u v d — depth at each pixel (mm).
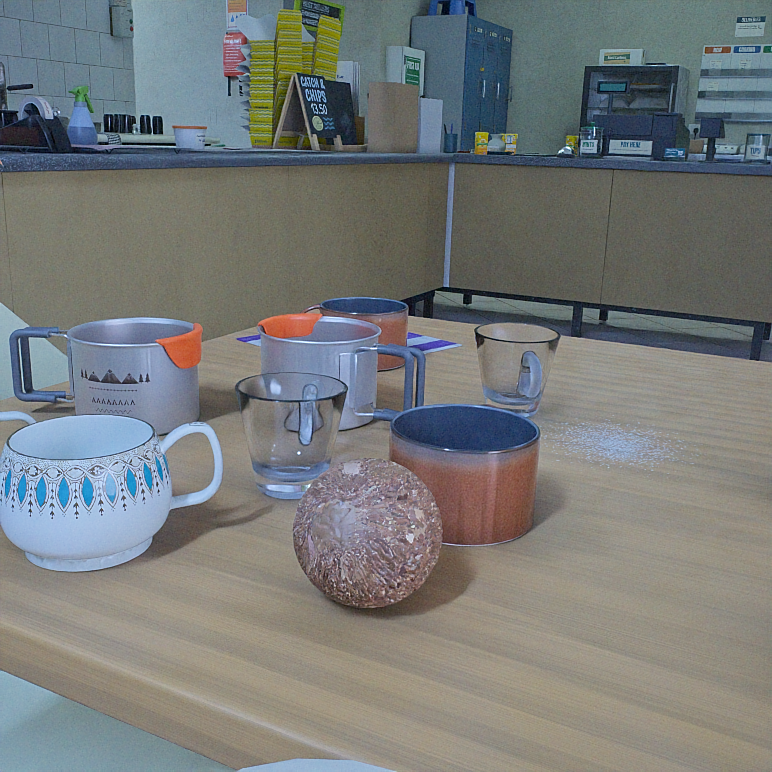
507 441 501
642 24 6545
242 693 324
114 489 397
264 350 618
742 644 367
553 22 6838
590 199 4060
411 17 6407
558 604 394
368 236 3713
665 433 634
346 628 369
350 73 4098
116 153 2432
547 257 4218
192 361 602
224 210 2829
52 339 2280
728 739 307
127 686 337
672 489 530
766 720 318
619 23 6618
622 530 472
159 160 2491
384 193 3782
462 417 510
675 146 4079
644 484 537
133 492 403
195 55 6783
